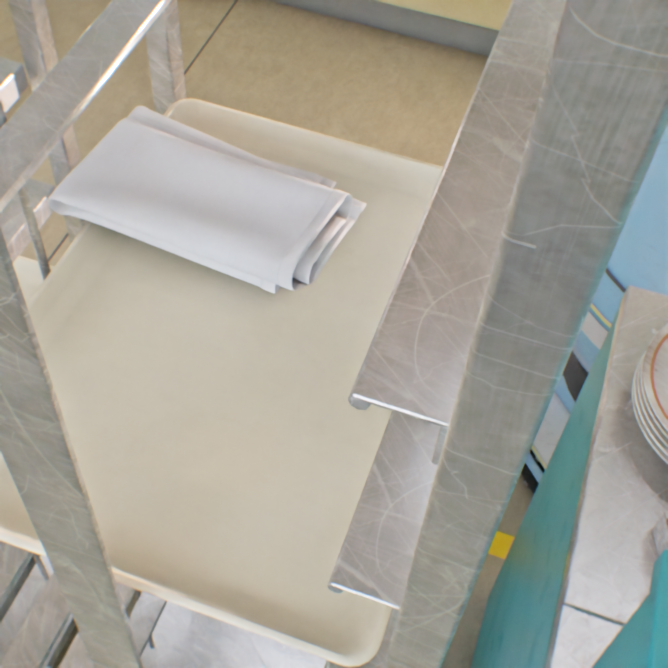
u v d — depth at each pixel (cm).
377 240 82.7
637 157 18.9
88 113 245.1
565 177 19.9
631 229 136.5
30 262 120.3
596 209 20.3
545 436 175.0
